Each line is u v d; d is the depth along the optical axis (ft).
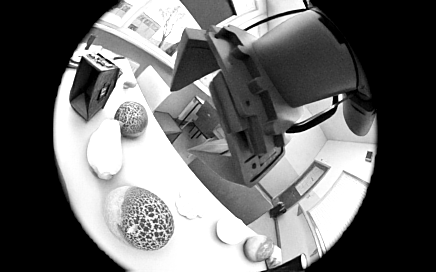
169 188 0.709
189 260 0.281
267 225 5.156
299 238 2.604
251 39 0.169
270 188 10.397
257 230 4.167
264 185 10.652
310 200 4.897
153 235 0.220
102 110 0.563
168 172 0.830
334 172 4.232
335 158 5.006
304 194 6.187
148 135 0.949
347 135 3.881
